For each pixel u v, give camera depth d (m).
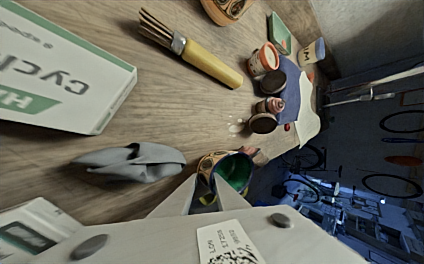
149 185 0.140
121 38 0.117
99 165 0.090
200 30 0.173
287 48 0.362
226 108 0.216
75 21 0.098
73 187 0.102
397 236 2.403
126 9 0.118
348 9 0.343
